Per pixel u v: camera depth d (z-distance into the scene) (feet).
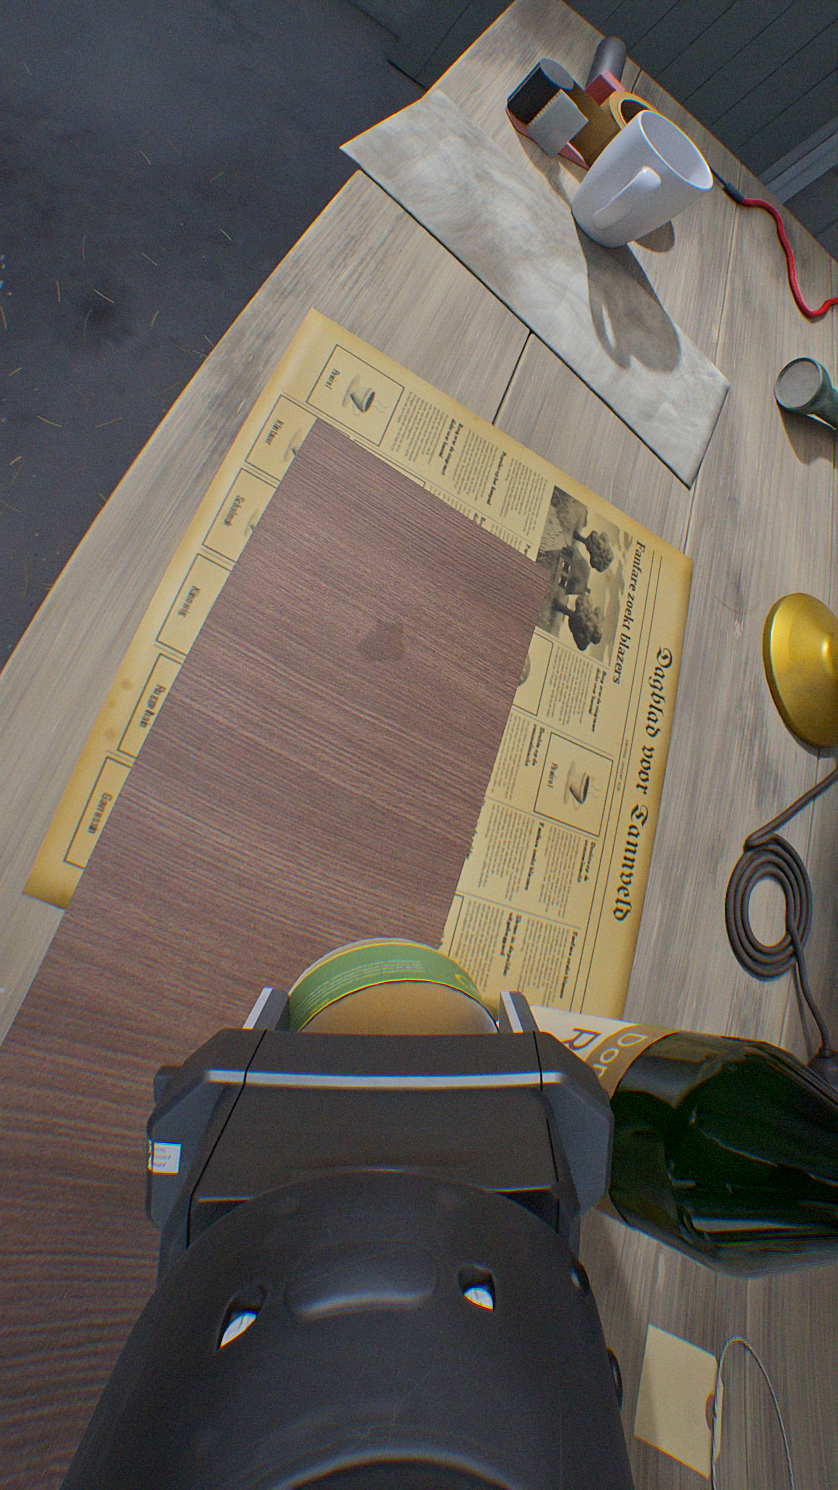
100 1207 0.775
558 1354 0.302
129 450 3.936
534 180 2.040
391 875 1.168
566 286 1.946
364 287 1.557
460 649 1.394
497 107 2.089
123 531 1.108
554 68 2.028
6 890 0.845
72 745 0.963
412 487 1.453
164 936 0.938
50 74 4.309
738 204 2.819
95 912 0.897
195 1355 0.287
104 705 1.008
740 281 2.569
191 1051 0.897
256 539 1.233
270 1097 0.517
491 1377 0.274
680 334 2.188
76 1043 0.822
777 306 2.677
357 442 1.419
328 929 1.077
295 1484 0.240
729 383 2.255
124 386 4.028
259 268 4.834
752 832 1.686
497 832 1.311
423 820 1.235
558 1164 0.461
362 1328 0.279
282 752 1.138
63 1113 0.786
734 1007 1.479
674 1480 1.063
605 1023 0.922
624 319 2.046
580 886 1.370
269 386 1.346
